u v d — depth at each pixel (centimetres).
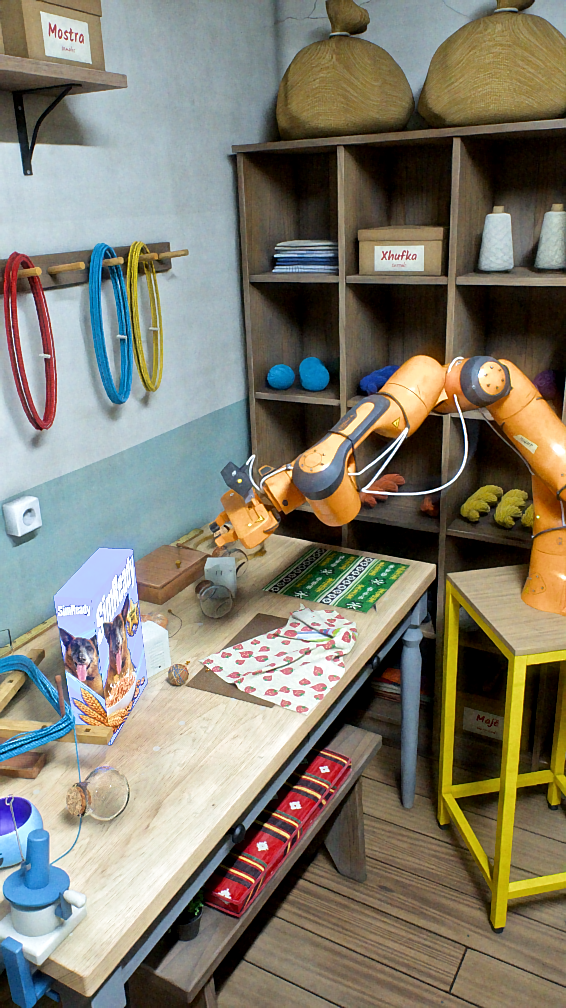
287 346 268.7
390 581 209.5
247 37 235.2
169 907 129.0
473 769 259.1
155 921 125.9
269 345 258.2
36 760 144.2
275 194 248.5
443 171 236.4
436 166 236.9
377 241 221.5
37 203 175.8
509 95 196.3
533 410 172.1
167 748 149.4
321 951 198.8
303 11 242.3
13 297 163.9
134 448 216.6
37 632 190.3
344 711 278.3
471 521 239.5
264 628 189.2
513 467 255.1
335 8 220.3
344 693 182.8
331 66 216.6
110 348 202.6
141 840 128.1
